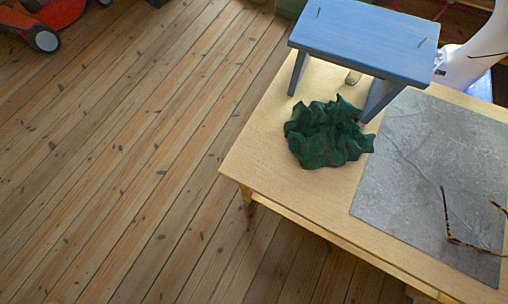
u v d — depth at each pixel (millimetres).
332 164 586
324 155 592
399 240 528
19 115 1439
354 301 1036
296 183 583
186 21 1751
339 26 508
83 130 1392
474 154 605
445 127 637
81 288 1067
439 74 794
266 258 1108
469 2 1233
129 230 1165
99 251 1128
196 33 1700
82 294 1058
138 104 1461
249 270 1088
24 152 1341
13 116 1437
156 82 1528
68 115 1435
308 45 488
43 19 1582
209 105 1453
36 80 1545
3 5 1596
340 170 595
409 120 647
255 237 1145
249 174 594
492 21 621
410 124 642
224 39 1674
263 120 656
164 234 1155
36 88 1519
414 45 484
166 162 1306
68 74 1563
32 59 1618
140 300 1046
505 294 485
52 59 1621
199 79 1534
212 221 1178
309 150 581
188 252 1122
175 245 1135
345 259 1103
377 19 515
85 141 1364
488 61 677
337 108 623
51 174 1285
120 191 1244
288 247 1126
